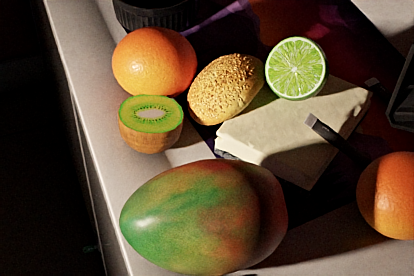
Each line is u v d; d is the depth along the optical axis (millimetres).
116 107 704
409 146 669
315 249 618
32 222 1728
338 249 618
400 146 669
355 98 663
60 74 1240
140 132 636
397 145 670
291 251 618
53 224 1723
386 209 576
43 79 1937
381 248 617
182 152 675
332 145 637
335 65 722
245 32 749
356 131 680
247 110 660
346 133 656
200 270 560
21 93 1935
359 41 738
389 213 576
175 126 644
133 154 675
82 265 1665
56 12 774
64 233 1710
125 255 622
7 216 1739
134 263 617
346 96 665
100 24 763
